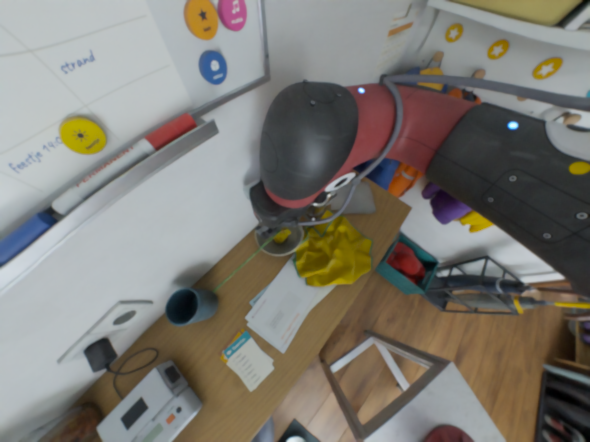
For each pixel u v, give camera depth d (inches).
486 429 15.01
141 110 5.13
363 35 11.83
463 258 37.31
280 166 5.66
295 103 4.42
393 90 5.70
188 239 11.85
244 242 18.37
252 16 5.66
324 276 16.65
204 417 11.81
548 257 4.08
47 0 2.60
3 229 3.84
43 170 3.96
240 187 12.85
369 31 12.00
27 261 3.79
